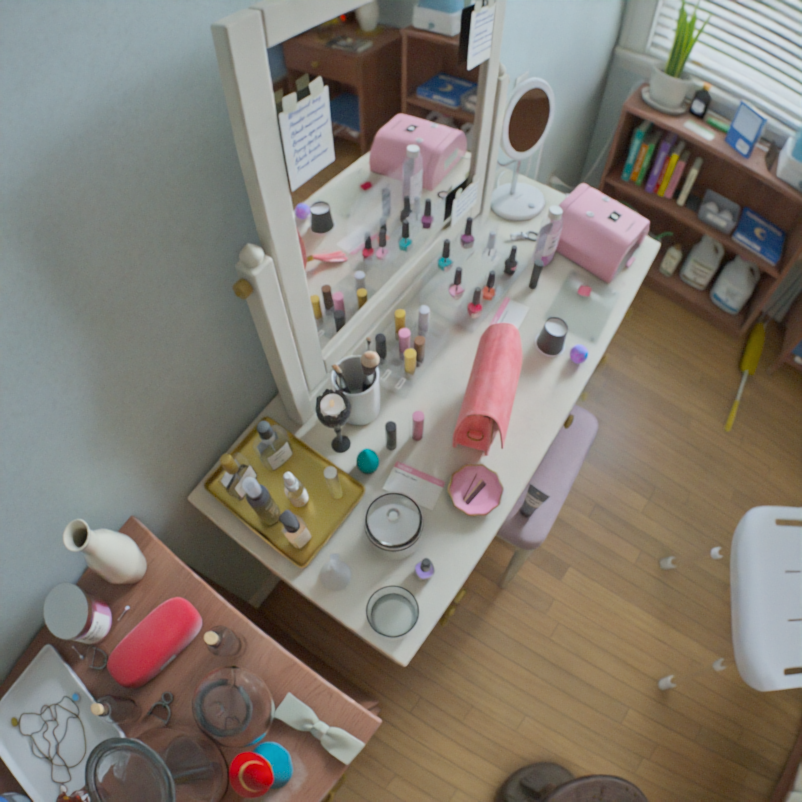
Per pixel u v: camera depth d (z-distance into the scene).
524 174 1.557
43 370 0.499
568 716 1.348
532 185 1.279
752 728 1.282
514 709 1.363
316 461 0.903
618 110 1.874
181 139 0.504
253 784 0.469
